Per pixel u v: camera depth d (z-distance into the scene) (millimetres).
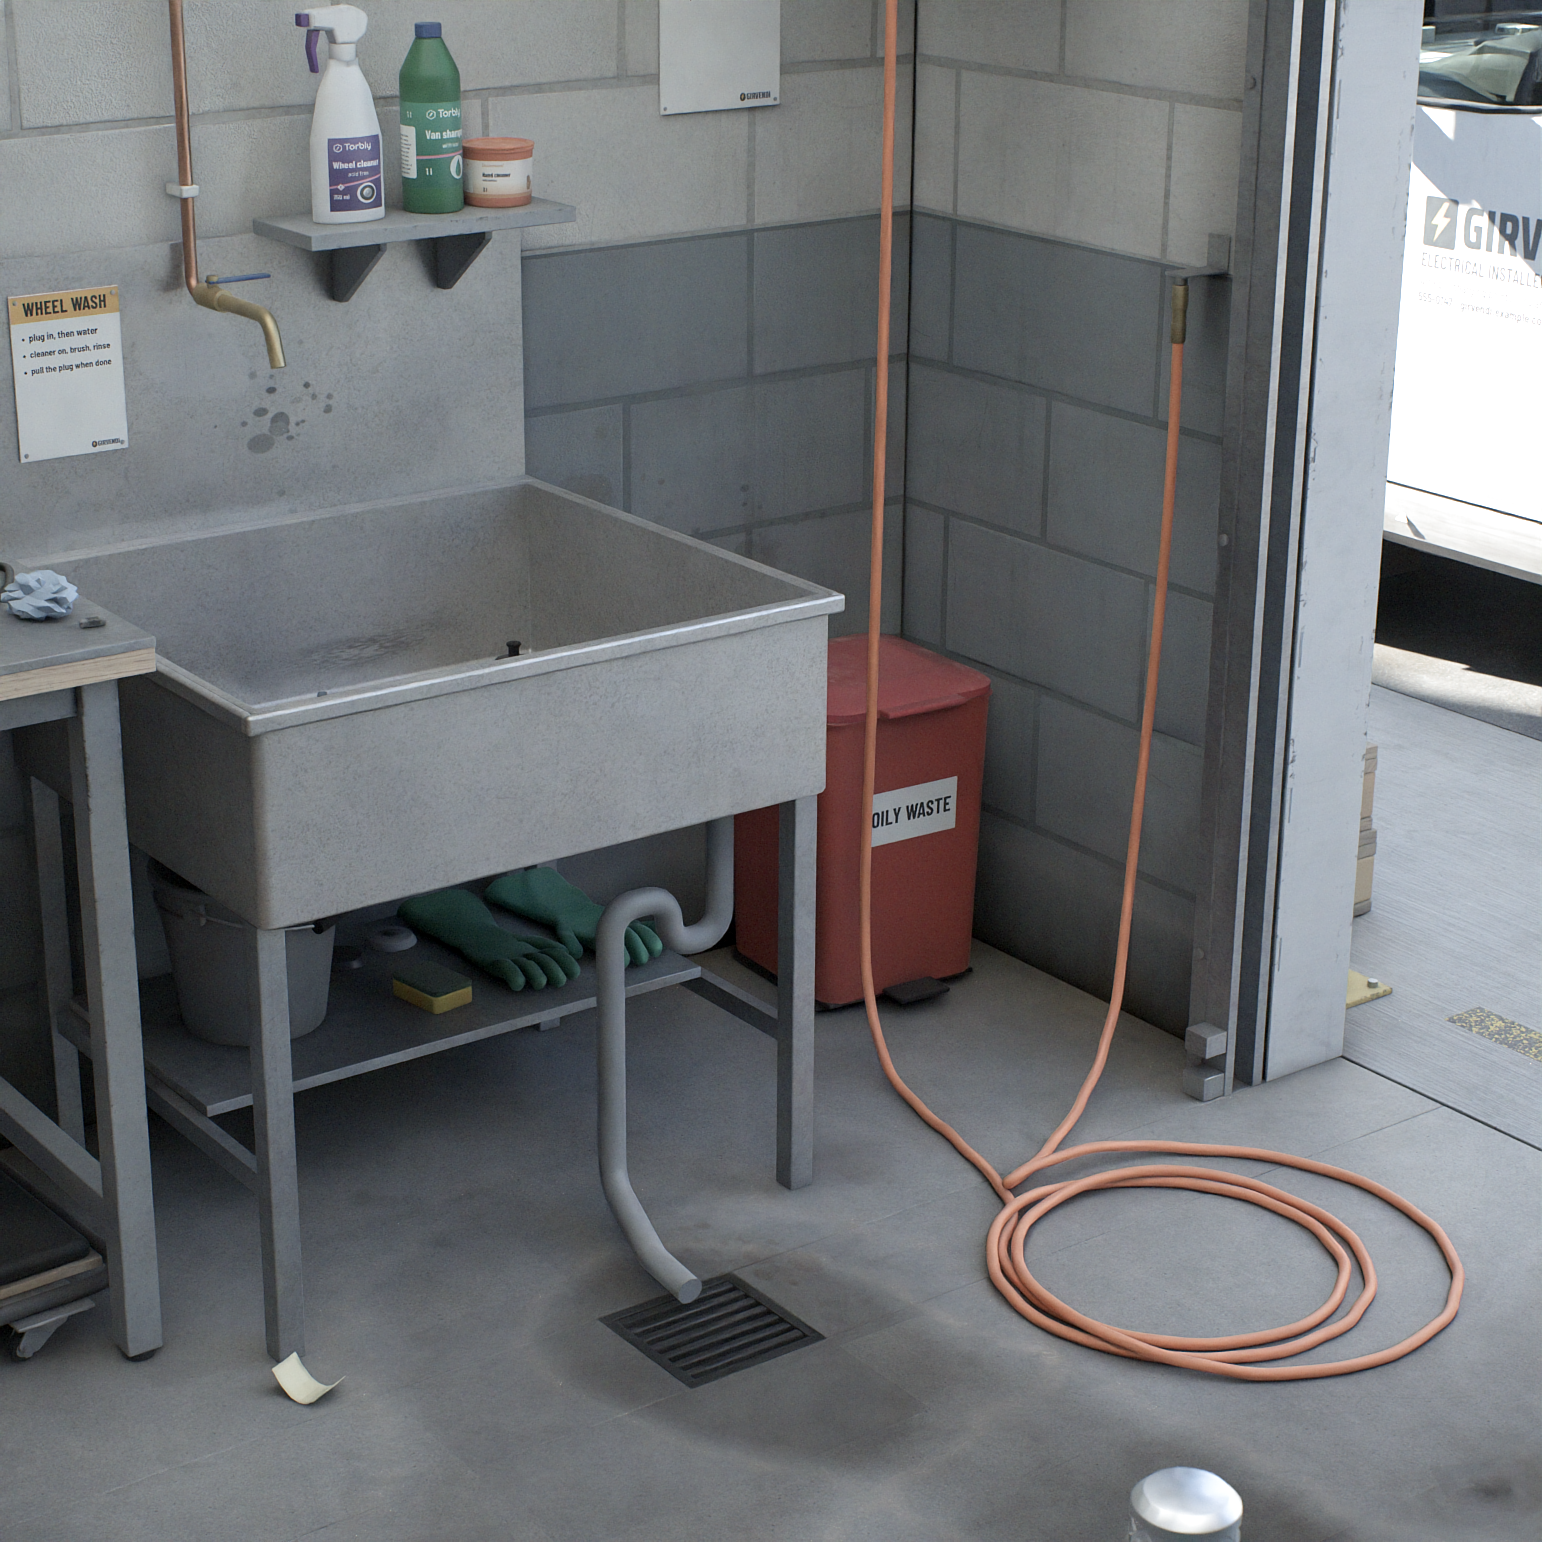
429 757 3469
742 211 4435
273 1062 3486
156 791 3570
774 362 4545
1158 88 4139
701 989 4130
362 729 3405
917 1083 4344
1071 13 4248
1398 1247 3893
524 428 4315
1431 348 5981
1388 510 6164
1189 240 4148
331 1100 4286
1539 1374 3602
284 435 4071
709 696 3686
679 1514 3321
